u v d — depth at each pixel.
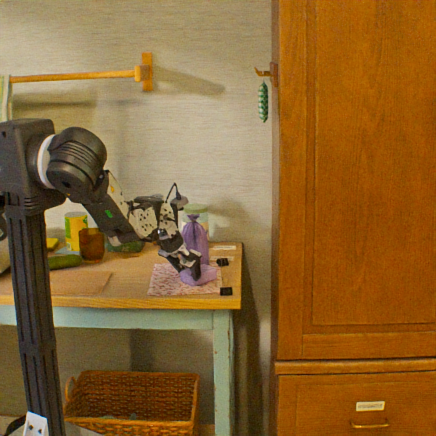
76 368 2.184
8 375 2.207
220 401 1.686
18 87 1.971
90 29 1.920
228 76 1.935
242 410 2.188
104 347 2.159
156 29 1.912
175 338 2.138
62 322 1.668
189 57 1.927
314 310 1.551
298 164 1.470
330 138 1.455
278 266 1.551
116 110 1.974
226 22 1.898
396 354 1.566
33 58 1.948
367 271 1.522
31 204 1.206
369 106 1.434
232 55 1.920
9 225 1.281
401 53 1.402
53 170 1.149
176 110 1.966
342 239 1.507
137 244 1.947
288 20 1.398
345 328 1.563
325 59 1.415
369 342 1.562
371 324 1.558
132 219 1.327
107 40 1.926
